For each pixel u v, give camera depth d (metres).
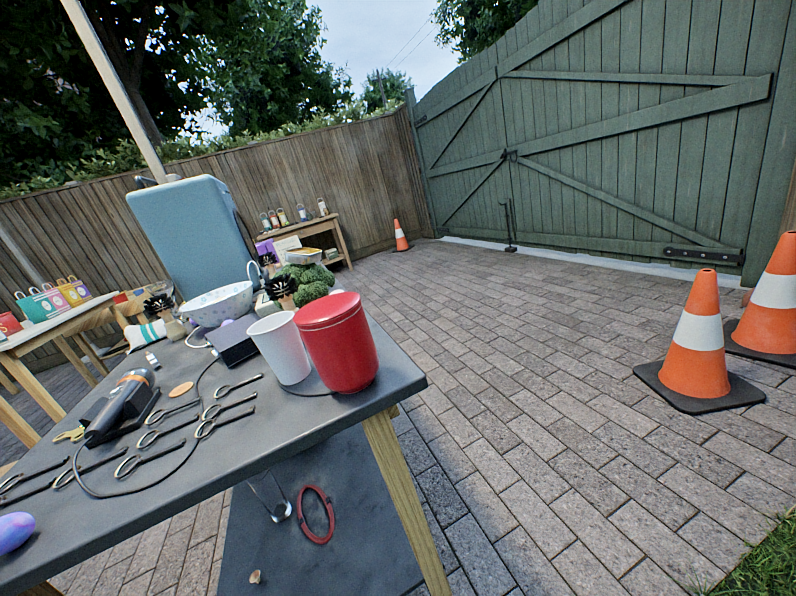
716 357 0.984
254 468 0.337
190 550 1.028
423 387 0.394
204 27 5.074
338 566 0.684
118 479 0.363
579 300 1.838
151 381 0.548
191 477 0.334
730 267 1.573
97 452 0.427
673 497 0.805
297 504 0.846
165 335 0.858
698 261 1.668
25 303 1.884
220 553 0.990
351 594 0.630
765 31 1.208
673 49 1.466
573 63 1.897
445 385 1.453
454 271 2.928
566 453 0.991
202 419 0.423
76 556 0.292
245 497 0.922
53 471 0.413
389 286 3.032
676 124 1.558
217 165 3.609
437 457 1.104
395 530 0.722
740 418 0.947
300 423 0.369
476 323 1.921
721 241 1.567
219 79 10.455
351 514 0.786
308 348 0.368
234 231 0.999
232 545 0.794
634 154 1.778
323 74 11.691
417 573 0.633
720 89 1.358
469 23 11.175
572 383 1.256
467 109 2.907
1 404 1.401
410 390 0.388
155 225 0.915
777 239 1.357
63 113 4.693
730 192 1.469
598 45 1.740
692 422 0.975
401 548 0.683
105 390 0.626
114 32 4.675
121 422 0.462
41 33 3.563
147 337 0.839
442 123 3.345
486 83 2.550
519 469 0.984
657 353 1.284
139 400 0.480
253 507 0.882
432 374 1.557
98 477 0.376
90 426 0.416
